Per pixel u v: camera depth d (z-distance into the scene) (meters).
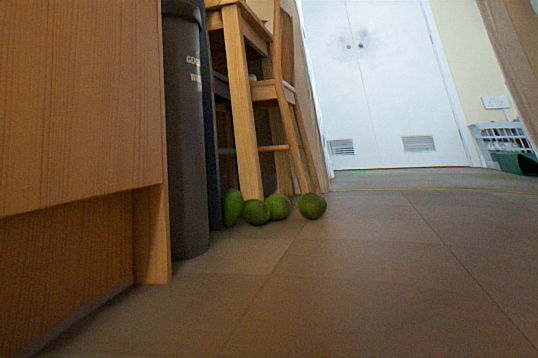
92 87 0.596
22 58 0.479
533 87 1.741
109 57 0.654
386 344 0.474
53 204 0.484
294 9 2.210
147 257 0.721
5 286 0.484
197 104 0.991
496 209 1.315
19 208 0.437
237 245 0.942
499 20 1.850
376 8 3.777
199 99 1.006
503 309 0.593
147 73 0.769
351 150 3.702
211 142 1.230
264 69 2.058
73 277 0.586
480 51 3.389
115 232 0.695
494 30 1.857
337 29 3.843
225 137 1.982
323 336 0.485
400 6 3.710
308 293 0.613
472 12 3.495
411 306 0.568
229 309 0.570
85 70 0.588
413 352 0.465
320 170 1.918
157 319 0.555
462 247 0.860
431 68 3.474
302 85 2.061
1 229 0.490
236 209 1.169
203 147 0.982
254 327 0.512
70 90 0.549
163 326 0.533
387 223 1.101
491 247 0.874
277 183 1.966
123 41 0.706
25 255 0.515
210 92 1.292
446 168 3.123
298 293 0.614
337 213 1.299
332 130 3.597
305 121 2.005
